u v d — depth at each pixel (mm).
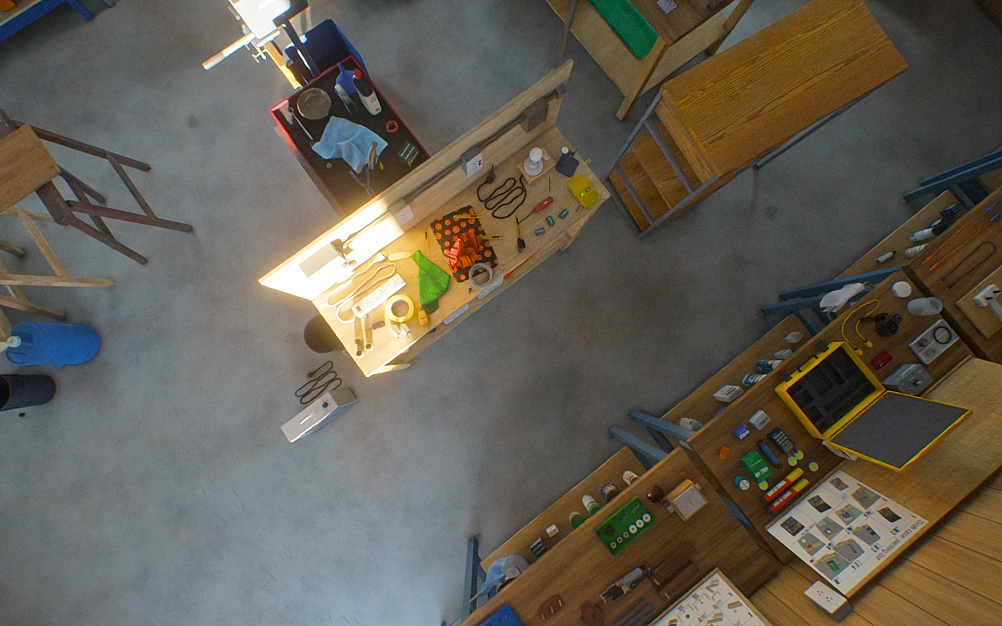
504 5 2892
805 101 1785
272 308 2664
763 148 1762
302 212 2730
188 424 2586
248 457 2569
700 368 2646
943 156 2804
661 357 2652
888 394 1681
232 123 2789
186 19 2863
